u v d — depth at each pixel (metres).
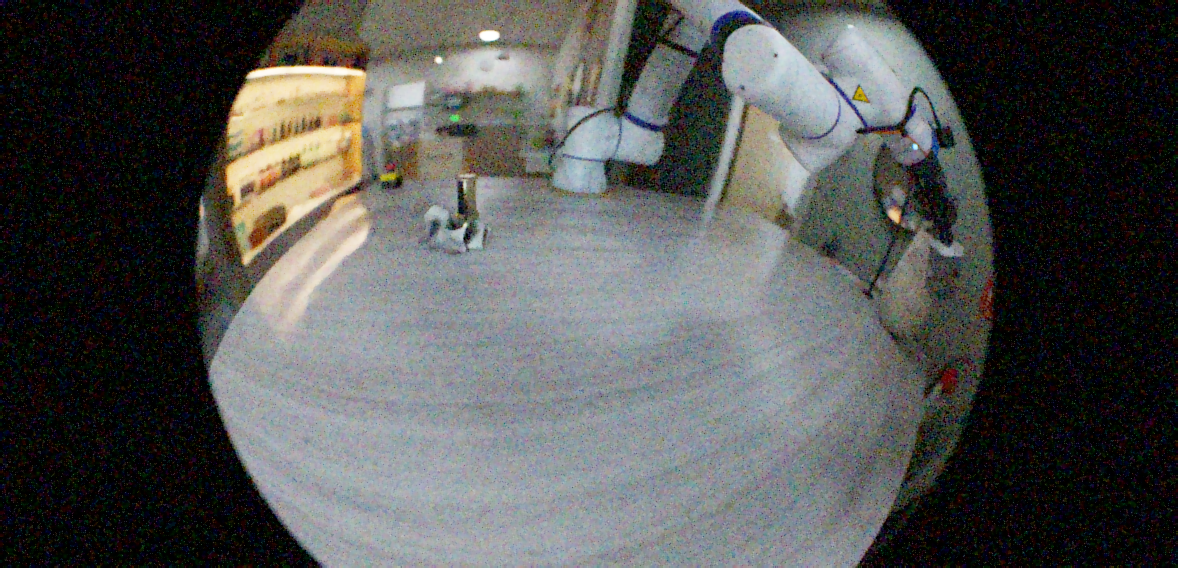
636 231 0.643
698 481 0.170
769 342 0.351
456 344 0.262
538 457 0.179
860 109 0.154
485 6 1.855
